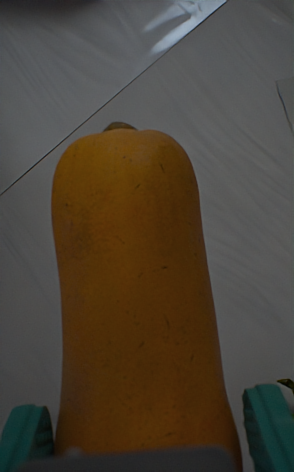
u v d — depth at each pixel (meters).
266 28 0.317
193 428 0.160
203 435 0.161
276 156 0.304
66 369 0.174
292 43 0.316
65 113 0.301
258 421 0.152
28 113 0.301
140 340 0.164
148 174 0.173
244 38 0.315
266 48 0.315
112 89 0.305
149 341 0.164
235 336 0.286
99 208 0.170
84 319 0.169
